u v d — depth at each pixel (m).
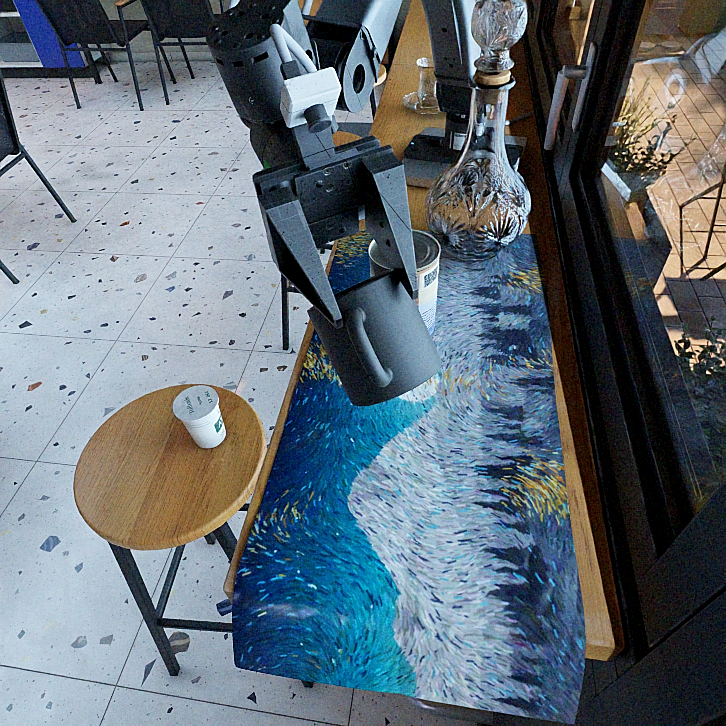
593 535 0.450
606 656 0.410
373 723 1.255
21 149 2.598
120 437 0.943
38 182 3.269
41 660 1.392
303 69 0.416
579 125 0.681
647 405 0.438
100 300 2.426
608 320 0.527
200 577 1.519
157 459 0.906
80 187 3.192
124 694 1.327
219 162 3.314
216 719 1.279
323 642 0.424
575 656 0.393
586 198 0.662
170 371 2.090
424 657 0.412
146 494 0.860
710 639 0.286
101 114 3.971
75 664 1.381
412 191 0.860
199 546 1.584
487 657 0.404
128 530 0.818
